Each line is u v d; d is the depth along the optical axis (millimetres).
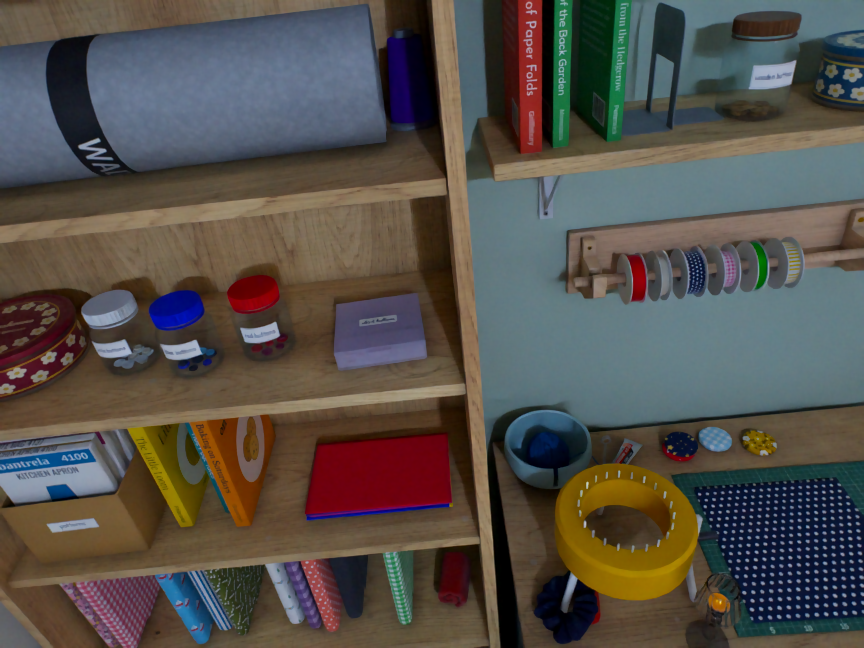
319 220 913
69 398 782
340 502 953
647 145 714
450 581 1117
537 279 1033
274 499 999
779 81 715
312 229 921
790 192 961
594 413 1218
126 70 592
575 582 879
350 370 774
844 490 1044
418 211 912
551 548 1011
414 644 1082
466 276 632
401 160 635
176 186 636
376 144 687
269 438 1084
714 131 731
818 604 888
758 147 710
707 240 984
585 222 976
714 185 949
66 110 596
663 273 919
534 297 1054
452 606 1134
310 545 919
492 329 1089
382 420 1129
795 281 933
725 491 1066
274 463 1066
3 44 760
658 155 711
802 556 952
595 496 939
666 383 1181
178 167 687
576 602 878
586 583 853
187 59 593
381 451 1035
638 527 1027
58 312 846
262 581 1216
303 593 1045
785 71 710
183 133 619
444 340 808
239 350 834
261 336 780
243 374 789
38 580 919
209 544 938
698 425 1205
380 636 1100
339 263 957
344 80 600
